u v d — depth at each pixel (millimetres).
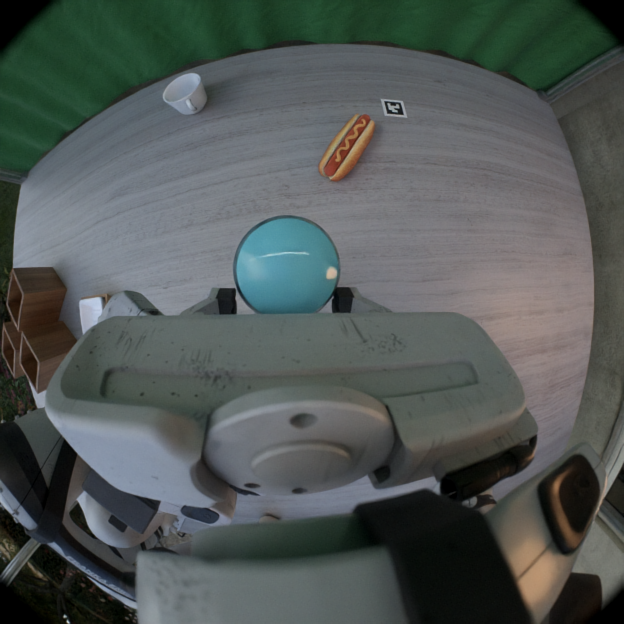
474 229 440
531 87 363
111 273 452
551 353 474
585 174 492
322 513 528
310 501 521
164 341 93
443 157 420
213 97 401
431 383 88
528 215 431
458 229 440
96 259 447
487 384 83
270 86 399
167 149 417
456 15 211
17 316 326
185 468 56
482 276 452
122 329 96
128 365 79
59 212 427
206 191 433
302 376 88
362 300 152
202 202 435
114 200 430
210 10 208
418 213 438
